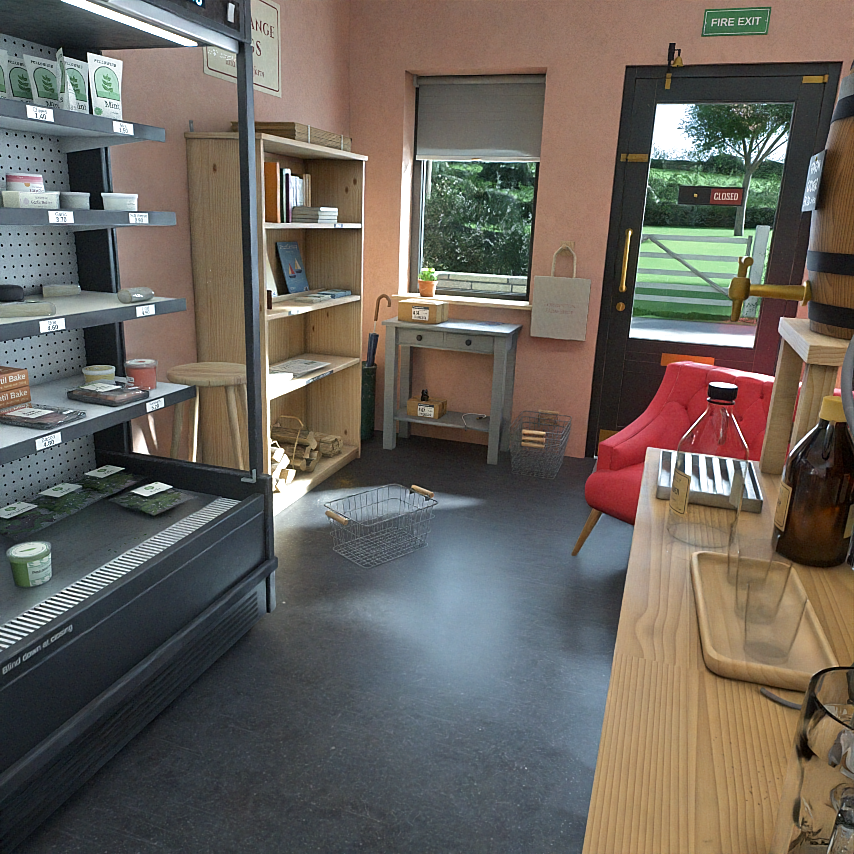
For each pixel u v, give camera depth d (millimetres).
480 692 2138
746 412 2941
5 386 1949
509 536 3196
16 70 1963
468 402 4436
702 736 659
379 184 4265
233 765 1819
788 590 915
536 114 4040
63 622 1557
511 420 4377
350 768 1825
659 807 576
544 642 2405
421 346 4096
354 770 1819
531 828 1668
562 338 4073
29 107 1651
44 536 2026
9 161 2030
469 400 4430
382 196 4277
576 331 4038
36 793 1542
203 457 3257
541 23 3770
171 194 2849
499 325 4123
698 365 3135
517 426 4375
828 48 3408
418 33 3978
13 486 2182
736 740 655
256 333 2182
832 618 869
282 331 3779
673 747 643
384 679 2179
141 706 1844
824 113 3503
